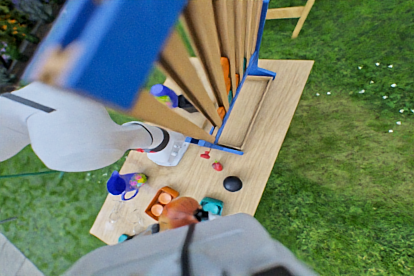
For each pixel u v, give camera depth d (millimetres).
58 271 1228
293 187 900
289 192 900
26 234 1470
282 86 476
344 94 936
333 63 999
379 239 741
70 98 204
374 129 850
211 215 189
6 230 1550
